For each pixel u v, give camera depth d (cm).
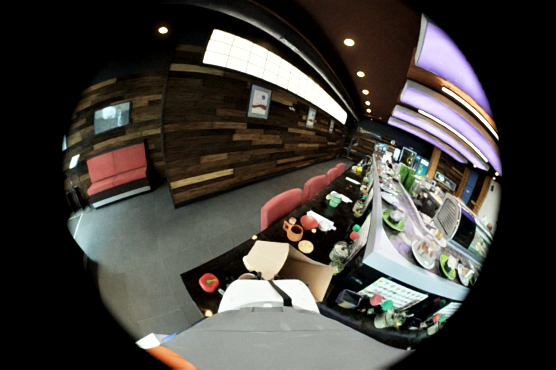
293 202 100.7
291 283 12.3
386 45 60.8
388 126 531.3
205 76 108.0
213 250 112.1
